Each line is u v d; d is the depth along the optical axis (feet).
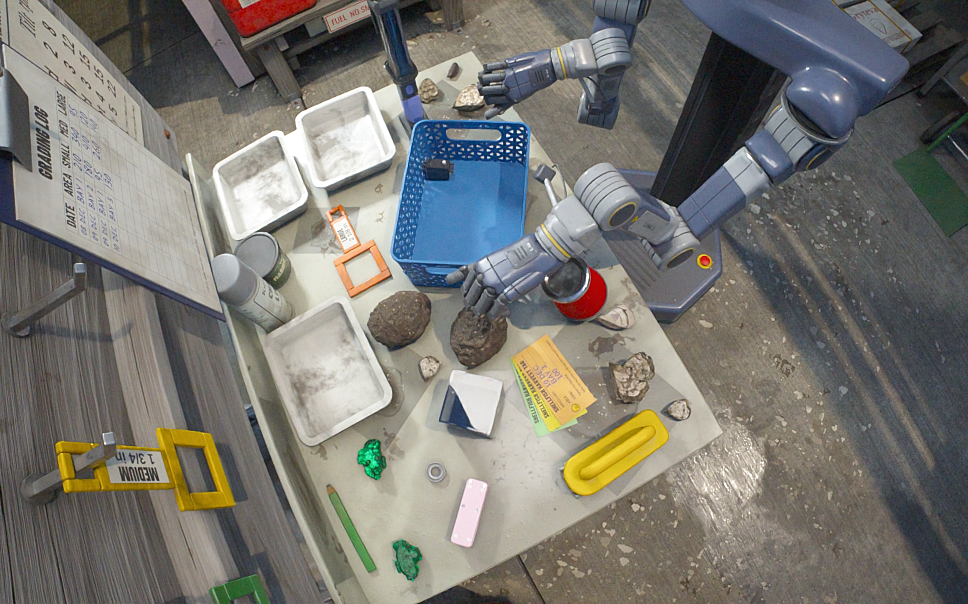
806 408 5.326
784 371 5.470
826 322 5.631
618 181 2.060
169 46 7.610
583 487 2.385
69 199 1.181
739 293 5.779
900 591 4.608
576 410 2.622
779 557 4.835
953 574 4.623
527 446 2.588
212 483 1.578
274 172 3.153
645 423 2.469
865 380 5.389
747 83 3.049
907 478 4.997
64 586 0.811
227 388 2.068
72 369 1.119
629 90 6.755
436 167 2.934
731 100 3.281
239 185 3.137
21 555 0.762
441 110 3.266
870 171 6.297
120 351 1.342
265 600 1.205
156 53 7.574
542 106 6.690
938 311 5.617
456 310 2.826
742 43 2.329
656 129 6.531
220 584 1.134
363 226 3.010
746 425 5.303
